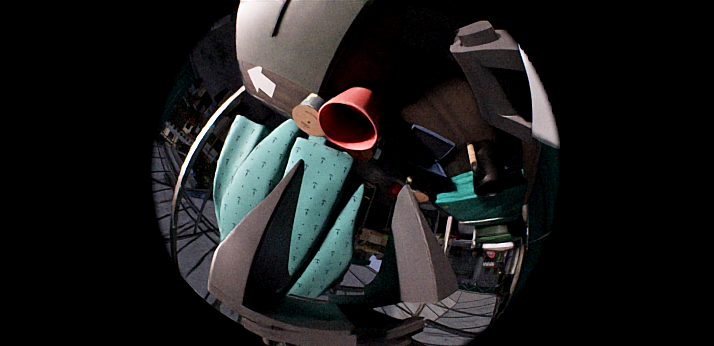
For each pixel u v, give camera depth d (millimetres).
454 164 278
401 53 124
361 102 155
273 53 127
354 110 258
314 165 386
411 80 159
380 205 2439
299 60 143
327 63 144
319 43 112
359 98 159
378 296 68
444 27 51
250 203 268
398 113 231
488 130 146
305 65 152
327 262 356
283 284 57
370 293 80
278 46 113
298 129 380
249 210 263
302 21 74
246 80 233
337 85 218
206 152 958
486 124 141
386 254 80
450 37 60
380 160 410
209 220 1146
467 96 127
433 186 419
